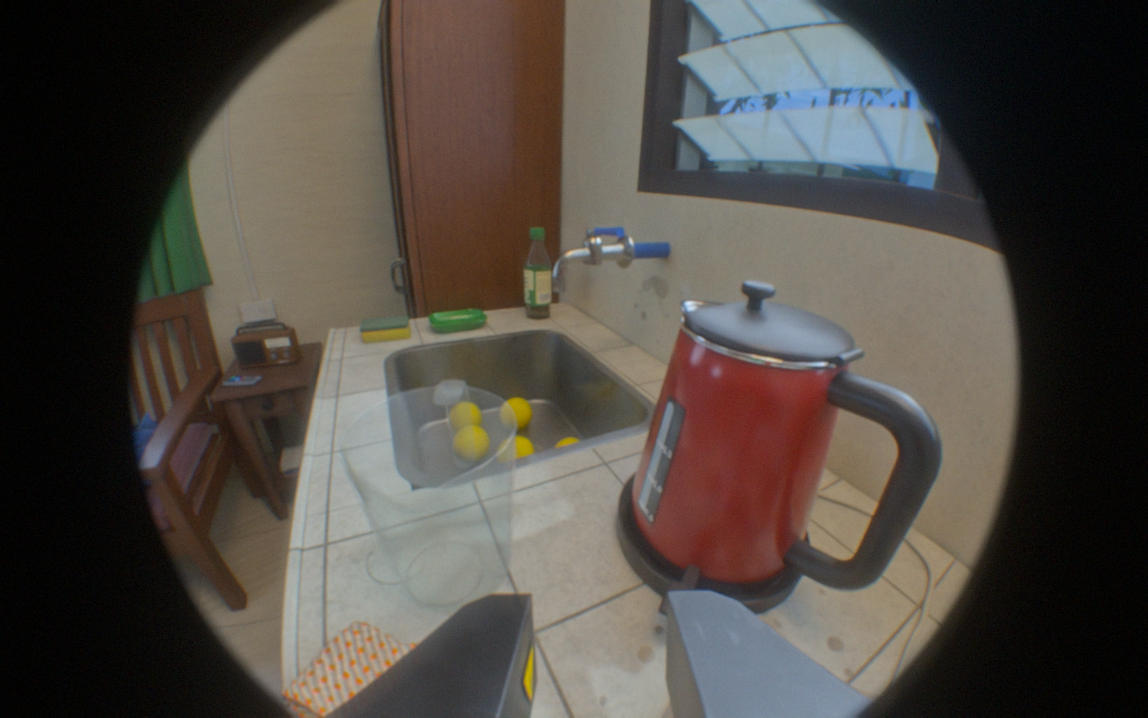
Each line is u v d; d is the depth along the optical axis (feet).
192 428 3.759
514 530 1.195
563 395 2.754
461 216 2.921
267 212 4.033
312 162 4.038
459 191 2.836
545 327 2.858
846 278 1.311
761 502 0.835
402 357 2.360
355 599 0.948
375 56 3.836
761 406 0.763
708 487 0.868
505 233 3.128
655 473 0.992
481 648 0.227
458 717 0.173
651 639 0.899
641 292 2.451
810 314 0.905
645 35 1.932
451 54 2.403
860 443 1.364
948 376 1.057
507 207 3.045
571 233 3.167
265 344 3.998
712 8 1.729
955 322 1.014
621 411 2.086
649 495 1.022
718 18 1.784
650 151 2.120
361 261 4.747
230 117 3.396
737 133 1.800
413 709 0.176
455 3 2.253
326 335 4.918
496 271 3.229
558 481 1.400
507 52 2.545
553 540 1.167
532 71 2.675
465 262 3.084
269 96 3.517
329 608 0.916
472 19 2.349
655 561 1.038
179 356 4.135
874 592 0.986
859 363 1.324
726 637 0.228
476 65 2.502
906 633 0.852
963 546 1.034
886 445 1.274
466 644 0.230
